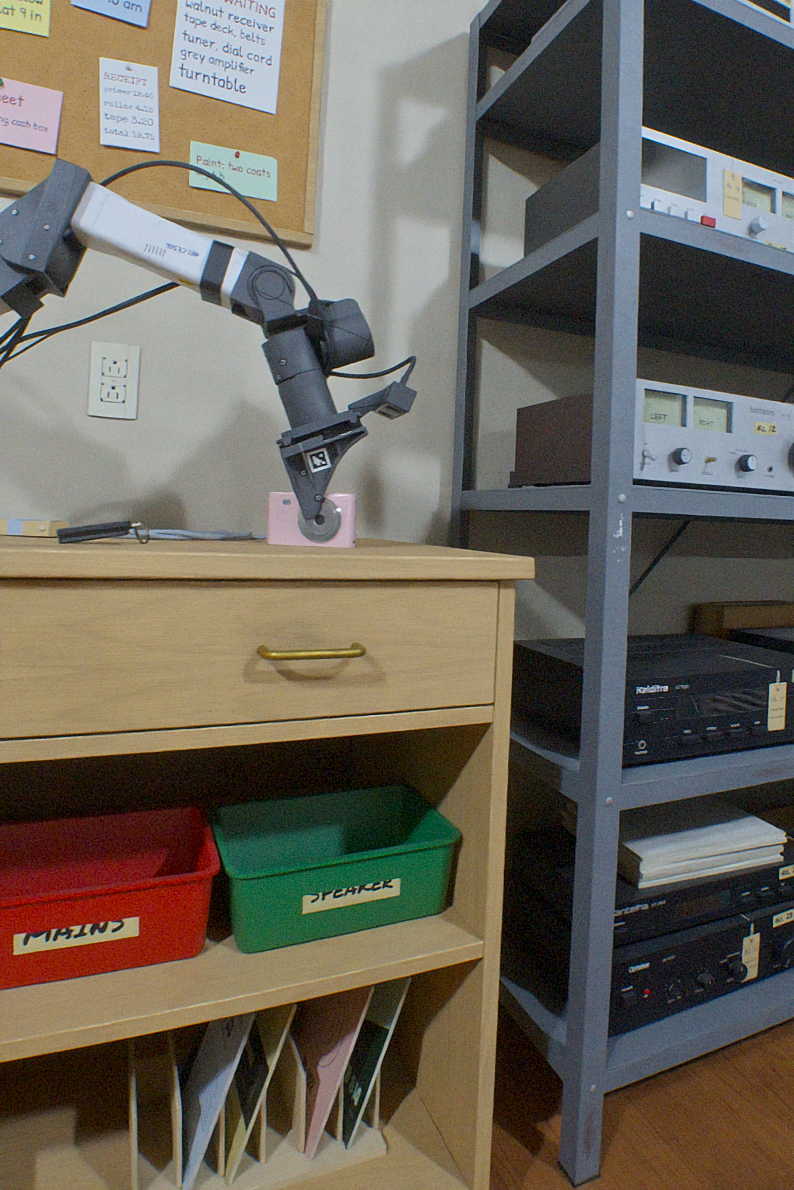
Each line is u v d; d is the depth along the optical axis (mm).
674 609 1520
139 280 1072
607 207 886
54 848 769
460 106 1303
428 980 868
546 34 1042
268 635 643
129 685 593
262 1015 805
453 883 816
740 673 998
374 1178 750
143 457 1076
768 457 1036
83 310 1040
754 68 1107
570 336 1406
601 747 858
